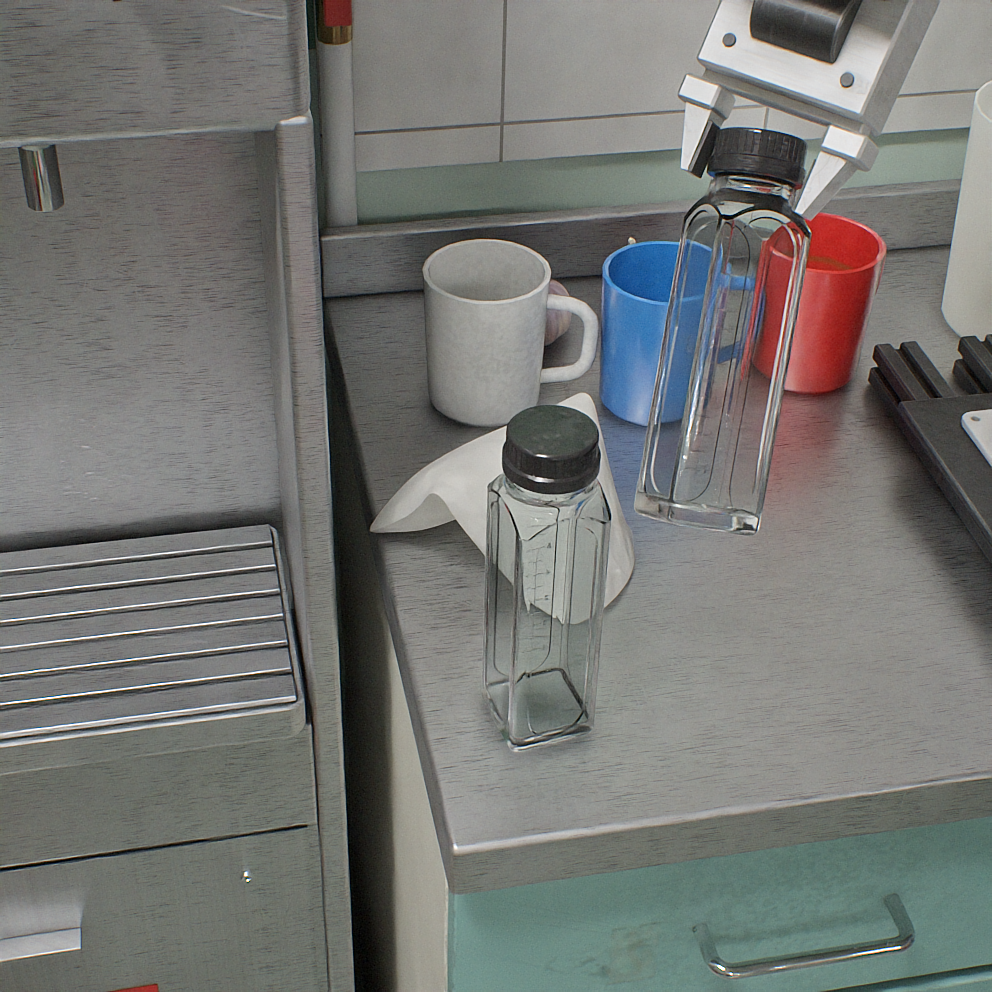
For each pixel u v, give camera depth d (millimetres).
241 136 901
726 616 907
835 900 894
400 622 898
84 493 1024
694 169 751
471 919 840
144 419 1000
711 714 847
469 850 774
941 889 908
